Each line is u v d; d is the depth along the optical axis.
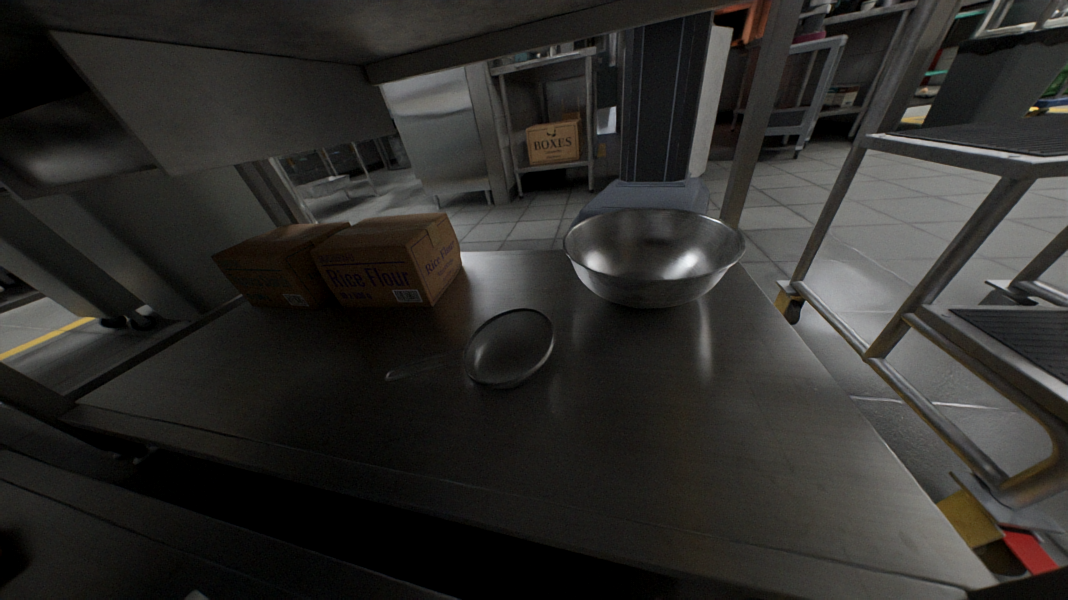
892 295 0.825
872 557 0.266
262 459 0.443
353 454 0.428
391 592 0.294
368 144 5.784
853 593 0.250
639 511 0.320
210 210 1.043
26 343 1.384
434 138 2.028
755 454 0.351
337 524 0.540
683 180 1.151
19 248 1.016
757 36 3.884
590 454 0.379
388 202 2.904
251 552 0.341
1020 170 0.339
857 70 2.353
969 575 0.249
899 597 0.245
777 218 1.342
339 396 0.528
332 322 0.746
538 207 2.027
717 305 0.587
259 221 1.193
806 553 0.275
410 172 4.584
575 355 0.529
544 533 0.316
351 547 0.506
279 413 0.515
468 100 1.838
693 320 0.560
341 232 0.789
